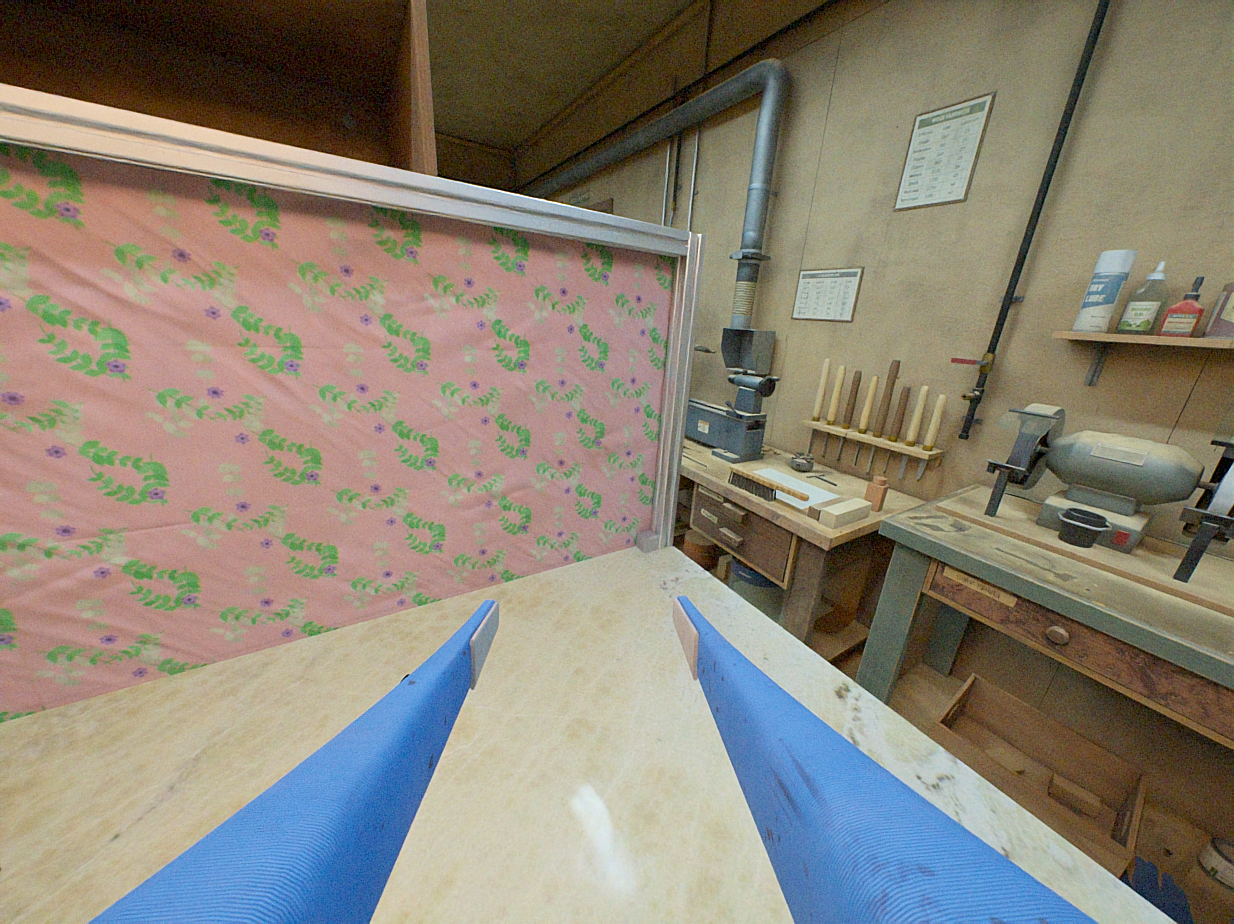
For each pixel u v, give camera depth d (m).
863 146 1.627
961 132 1.371
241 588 0.593
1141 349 1.116
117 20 0.686
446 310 0.628
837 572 1.934
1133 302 1.071
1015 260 1.302
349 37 0.689
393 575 0.702
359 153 0.917
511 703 0.573
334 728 0.523
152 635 0.555
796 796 0.057
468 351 0.662
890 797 0.053
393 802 0.061
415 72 0.611
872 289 1.662
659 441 0.925
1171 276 1.062
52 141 0.381
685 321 0.823
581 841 0.428
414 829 0.429
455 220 0.601
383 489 0.655
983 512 1.159
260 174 0.457
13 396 0.436
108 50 0.710
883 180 1.583
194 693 0.556
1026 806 1.044
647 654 0.672
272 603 0.619
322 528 0.625
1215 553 1.056
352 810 0.052
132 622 0.540
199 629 0.581
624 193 2.968
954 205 1.413
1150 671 0.771
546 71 2.957
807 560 1.385
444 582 0.755
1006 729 1.313
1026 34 1.225
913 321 1.555
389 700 0.074
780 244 1.980
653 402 0.889
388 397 0.621
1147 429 1.123
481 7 2.367
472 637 0.102
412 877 0.393
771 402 2.129
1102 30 1.107
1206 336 0.973
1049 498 1.091
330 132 0.883
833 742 0.064
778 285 2.015
